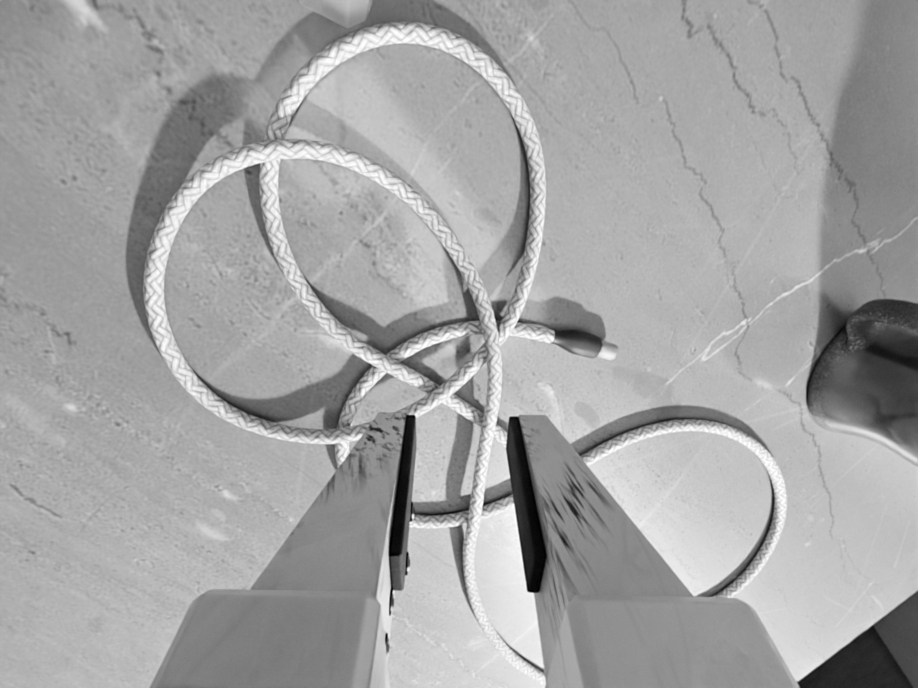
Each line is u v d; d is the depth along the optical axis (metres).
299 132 0.179
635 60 0.198
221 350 0.200
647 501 0.291
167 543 0.226
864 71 0.223
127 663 0.245
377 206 0.195
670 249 0.233
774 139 0.225
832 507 0.336
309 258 0.196
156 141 0.170
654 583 0.057
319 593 0.052
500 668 0.315
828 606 0.381
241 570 0.241
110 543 0.220
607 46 0.193
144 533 0.222
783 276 0.255
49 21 0.152
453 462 0.248
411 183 0.194
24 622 0.224
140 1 0.155
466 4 0.177
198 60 0.164
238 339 0.200
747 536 0.326
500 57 0.186
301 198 0.187
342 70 0.175
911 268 0.274
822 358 0.279
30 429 0.194
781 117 0.222
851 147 0.236
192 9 0.159
